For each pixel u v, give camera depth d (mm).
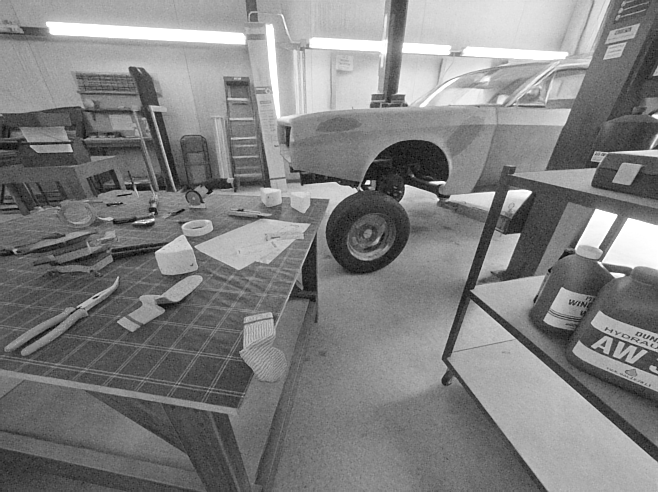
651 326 543
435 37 4369
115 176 2174
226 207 1128
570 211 1620
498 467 920
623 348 587
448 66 4633
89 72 3579
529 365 1125
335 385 1204
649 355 562
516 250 1952
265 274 643
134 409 593
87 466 721
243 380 383
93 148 4032
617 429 894
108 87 3696
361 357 1344
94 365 407
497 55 4413
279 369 442
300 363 1096
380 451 965
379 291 1855
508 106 2039
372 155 1854
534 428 897
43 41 3391
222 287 594
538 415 937
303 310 1346
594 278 666
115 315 511
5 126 3577
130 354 426
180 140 4167
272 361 427
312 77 4245
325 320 1591
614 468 795
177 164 4397
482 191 2313
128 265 685
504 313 860
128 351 432
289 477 896
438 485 875
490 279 1988
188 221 942
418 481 885
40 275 642
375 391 1177
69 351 432
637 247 2468
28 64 3452
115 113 3850
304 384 1209
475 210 2119
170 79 3850
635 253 2360
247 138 4130
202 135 4274
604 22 4182
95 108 3606
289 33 3913
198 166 4329
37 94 3603
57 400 920
